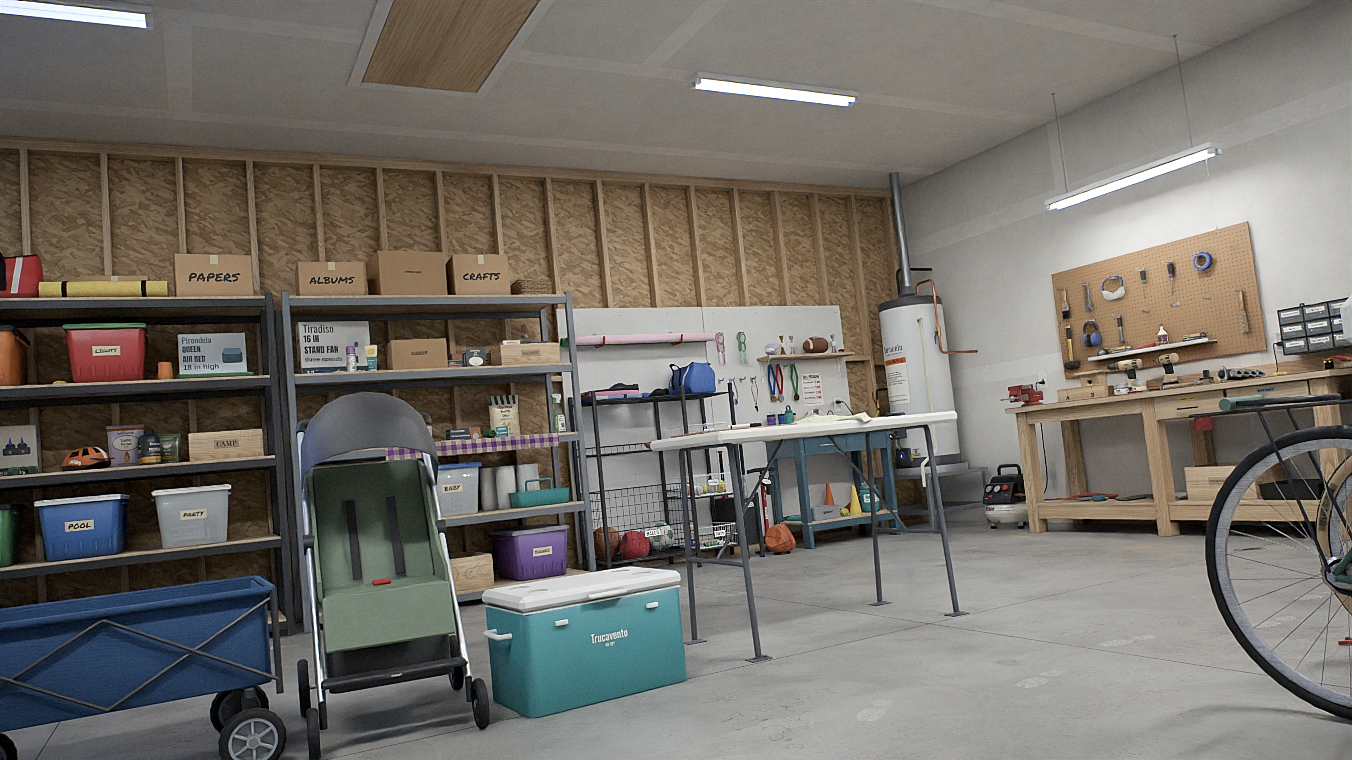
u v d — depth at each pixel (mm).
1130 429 6474
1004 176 7350
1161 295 6187
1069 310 6845
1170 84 6073
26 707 2381
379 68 4934
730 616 4421
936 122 6715
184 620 2583
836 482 7732
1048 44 5512
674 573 3245
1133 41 5582
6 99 4848
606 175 7079
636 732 2661
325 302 5457
